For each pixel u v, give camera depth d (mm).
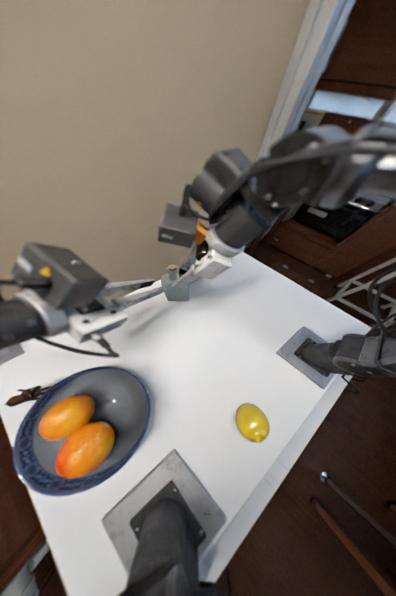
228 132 261
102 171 206
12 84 128
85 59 137
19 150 156
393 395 1072
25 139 153
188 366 377
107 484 264
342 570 670
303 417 337
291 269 1705
